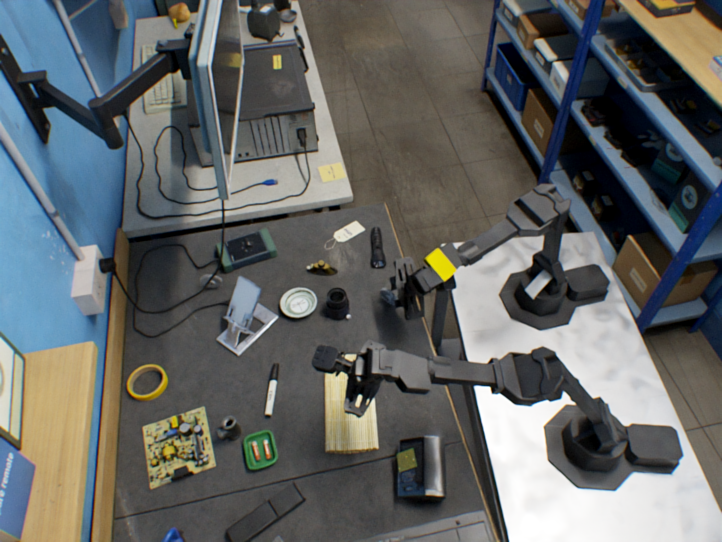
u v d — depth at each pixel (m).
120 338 1.477
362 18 4.059
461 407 2.054
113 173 1.770
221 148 1.068
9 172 1.100
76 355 0.700
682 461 1.362
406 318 1.378
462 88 3.520
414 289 1.314
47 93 1.185
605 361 1.530
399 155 3.147
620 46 2.190
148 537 1.192
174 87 2.114
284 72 1.897
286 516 1.212
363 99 3.470
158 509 1.230
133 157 1.909
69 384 0.675
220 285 1.579
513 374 1.095
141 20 2.461
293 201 1.770
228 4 1.202
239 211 1.746
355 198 2.944
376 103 3.443
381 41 3.868
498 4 3.113
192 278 1.613
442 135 3.246
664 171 2.193
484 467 1.854
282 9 2.475
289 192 1.795
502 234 1.285
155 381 1.415
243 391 1.393
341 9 4.138
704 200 1.902
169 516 1.217
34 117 1.236
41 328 1.114
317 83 2.157
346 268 1.626
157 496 1.243
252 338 1.479
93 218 1.518
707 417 2.178
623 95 2.540
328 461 1.282
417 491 1.191
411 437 1.267
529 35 2.812
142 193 1.801
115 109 1.098
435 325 2.095
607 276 1.707
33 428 0.642
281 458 1.289
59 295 1.223
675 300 2.293
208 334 1.496
